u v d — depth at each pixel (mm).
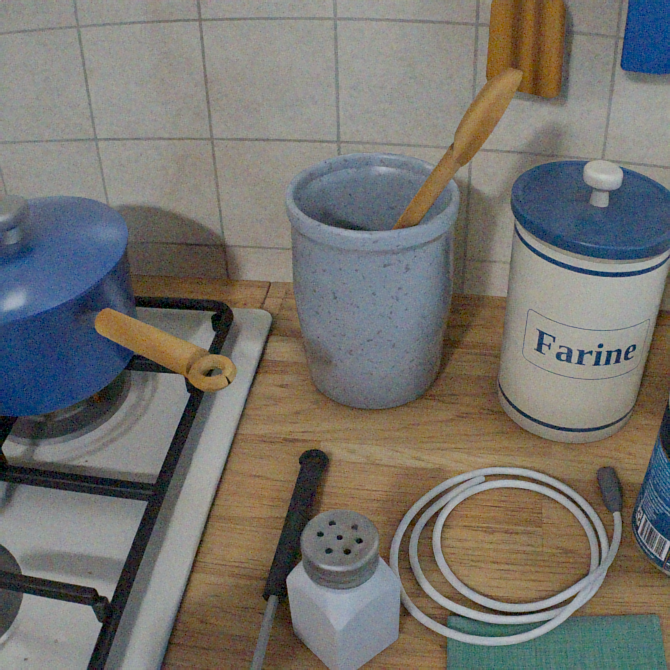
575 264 508
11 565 511
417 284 560
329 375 621
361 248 531
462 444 606
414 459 596
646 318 541
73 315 528
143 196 721
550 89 574
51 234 556
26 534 535
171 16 608
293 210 549
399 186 618
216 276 768
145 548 510
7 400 548
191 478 575
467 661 468
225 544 540
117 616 468
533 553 530
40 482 550
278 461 596
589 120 622
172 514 550
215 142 678
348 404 632
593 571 503
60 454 592
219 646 481
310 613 445
